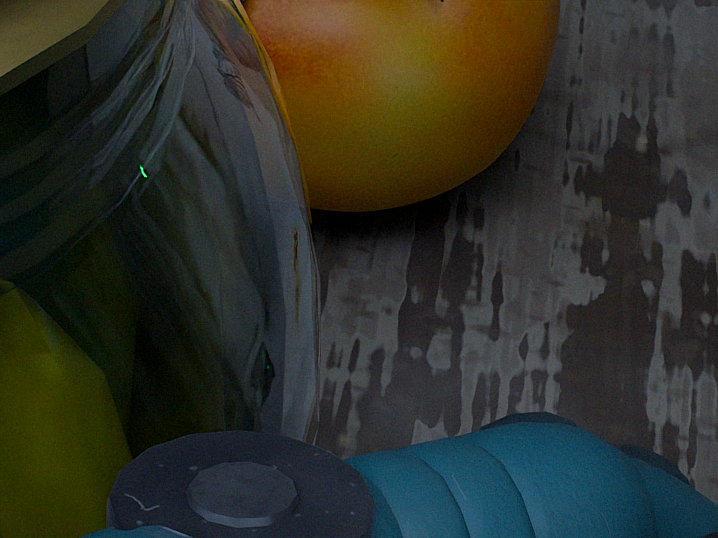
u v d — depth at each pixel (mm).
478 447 133
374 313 327
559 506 131
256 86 300
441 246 338
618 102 364
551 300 334
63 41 121
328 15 296
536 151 354
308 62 297
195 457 129
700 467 317
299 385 317
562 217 345
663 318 334
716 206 351
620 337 331
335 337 323
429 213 342
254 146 308
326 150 306
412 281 332
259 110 302
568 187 350
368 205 320
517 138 355
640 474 137
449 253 337
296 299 327
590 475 133
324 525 123
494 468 131
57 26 121
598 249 342
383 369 321
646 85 367
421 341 325
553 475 132
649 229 346
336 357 321
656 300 337
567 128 358
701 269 342
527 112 322
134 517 122
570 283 336
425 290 332
